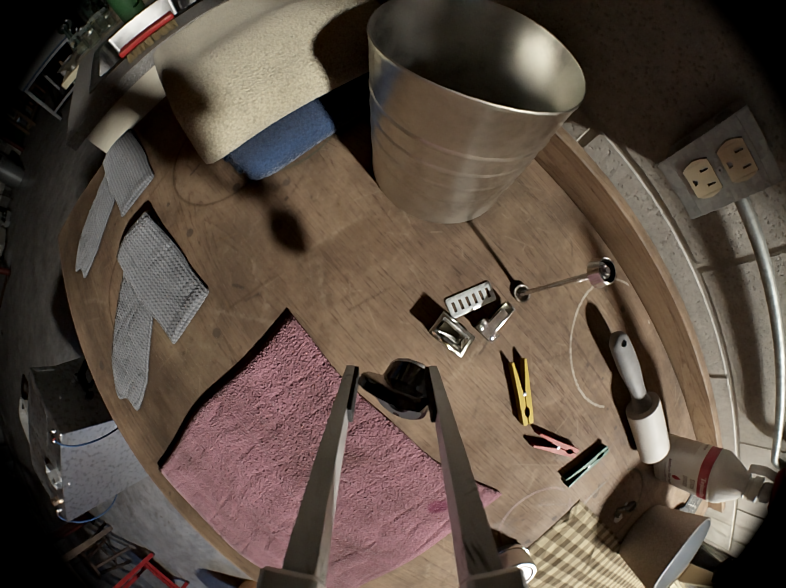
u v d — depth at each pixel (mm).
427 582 222
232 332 254
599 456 248
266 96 173
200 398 241
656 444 213
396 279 270
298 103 195
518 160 165
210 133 165
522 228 284
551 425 259
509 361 265
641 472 253
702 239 165
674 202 178
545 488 248
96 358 231
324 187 278
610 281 147
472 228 281
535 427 258
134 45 229
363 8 167
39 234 1014
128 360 230
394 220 277
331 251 270
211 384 245
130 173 259
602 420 262
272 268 264
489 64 199
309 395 246
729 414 188
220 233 266
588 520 240
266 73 165
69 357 947
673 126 130
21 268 943
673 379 274
